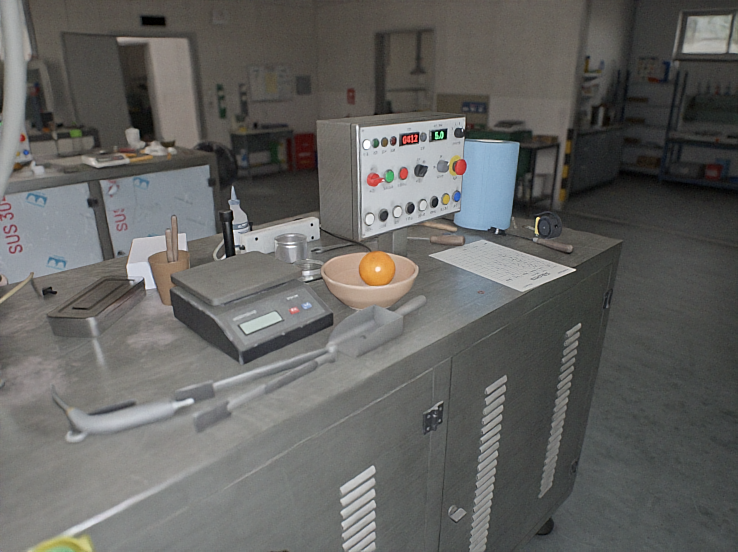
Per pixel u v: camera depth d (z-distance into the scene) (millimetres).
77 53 5566
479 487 1196
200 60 7123
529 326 1136
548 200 6014
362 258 1062
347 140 976
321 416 740
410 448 933
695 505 1870
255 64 7714
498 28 5884
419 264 1246
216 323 829
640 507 1873
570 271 1189
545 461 1463
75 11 5914
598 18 6853
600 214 5776
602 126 6796
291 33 7980
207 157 2999
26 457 620
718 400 2478
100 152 2699
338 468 802
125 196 2735
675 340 3052
